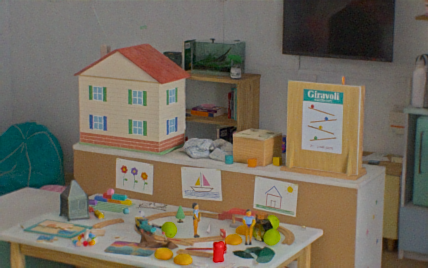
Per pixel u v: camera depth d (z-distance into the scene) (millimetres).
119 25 6975
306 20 6175
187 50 6590
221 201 4617
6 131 7127
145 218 4285
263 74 6516
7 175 6732
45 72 7352
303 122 4444
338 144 4384
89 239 4215
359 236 4361
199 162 4637
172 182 4726
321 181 4360
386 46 5962
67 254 4184
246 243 4162
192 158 4708
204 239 4200
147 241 4110
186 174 4681
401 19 6016
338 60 6253
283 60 6431
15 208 5076
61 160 6947
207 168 4621
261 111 6570
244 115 6357
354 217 4316
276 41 6431
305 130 4447
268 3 6410
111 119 4859
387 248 5976
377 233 4583
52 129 7415
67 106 7312
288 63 6418
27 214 4975
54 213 4582
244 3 6490
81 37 7145
